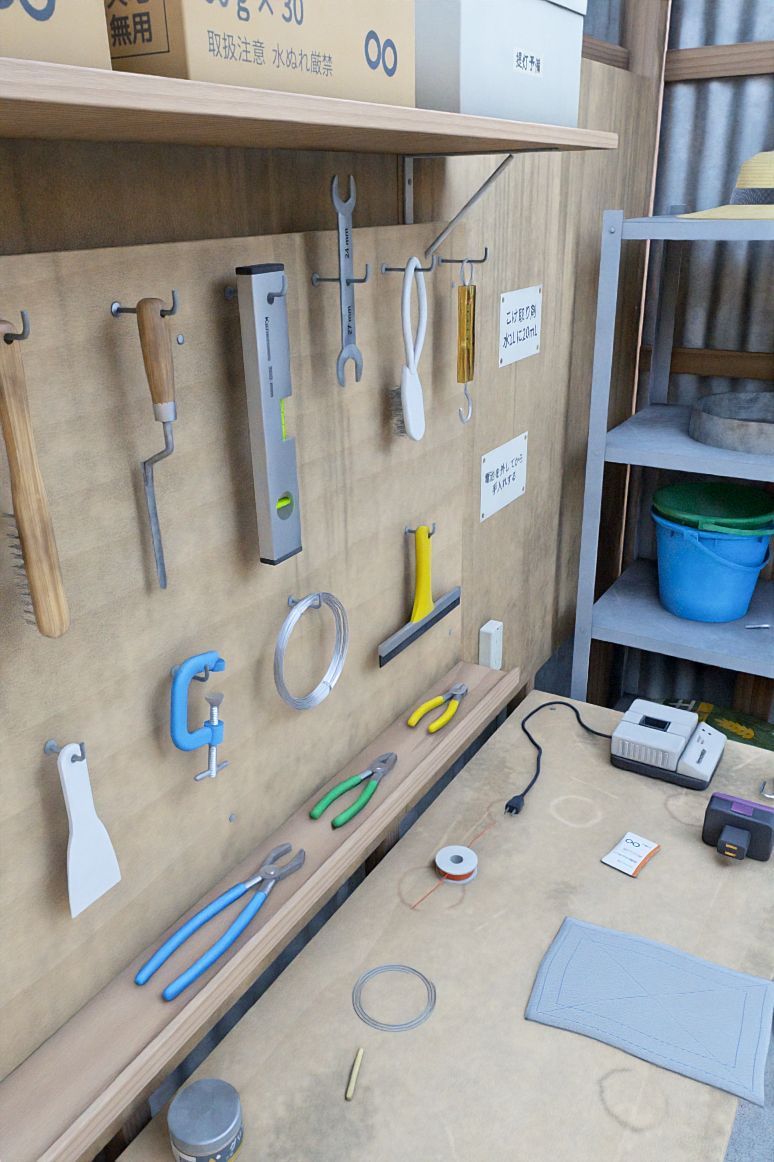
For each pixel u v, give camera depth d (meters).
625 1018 1.205
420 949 1.329
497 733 1.854
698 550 1.910
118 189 0.797
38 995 0.856
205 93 0.541
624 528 2.449
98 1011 0.905
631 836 1.542
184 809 0.992
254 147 0.912
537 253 1.597
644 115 1.942
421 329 1.147
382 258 1.123
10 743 0.772
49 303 0.723
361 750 1.318
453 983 1.271
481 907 1.404
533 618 1.939
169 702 0.937
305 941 1.515
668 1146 1.048
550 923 1.371
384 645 1.257
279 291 0.884
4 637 0.747
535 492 1.808
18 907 0.814
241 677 1.036
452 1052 1.169
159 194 0.838
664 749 1.665
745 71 1.915
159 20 0.543
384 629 1.309
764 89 1.938
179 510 0.896
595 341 1.761
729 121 1.992
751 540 1.886
